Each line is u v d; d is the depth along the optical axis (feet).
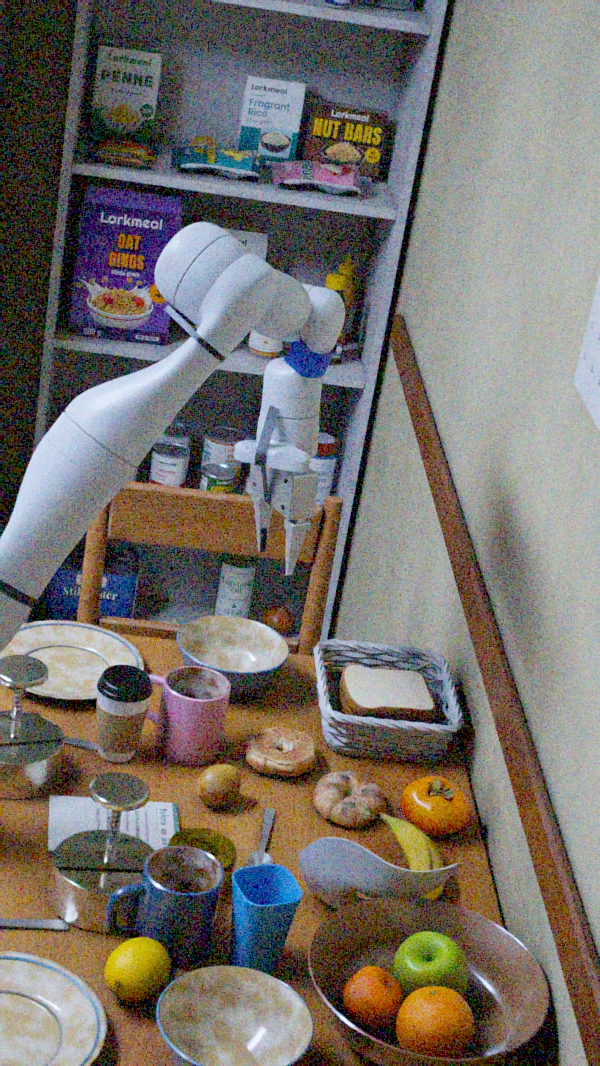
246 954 5.691
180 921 5.629
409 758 7.086
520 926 6.053
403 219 10.483
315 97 11.054
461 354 8.449
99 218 10.514
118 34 10.823
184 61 10.915
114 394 5.547
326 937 5.668
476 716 7.146
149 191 10.683
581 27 6.801
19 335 11.725
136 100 10.668
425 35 10.227
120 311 10.788
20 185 11.279
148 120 10.730
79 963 5.671
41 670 6.404
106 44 10.507
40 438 10.988
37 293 11.603
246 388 11.896
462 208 8.913
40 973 5.520
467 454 8.000
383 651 7.538
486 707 6.986
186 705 6.692
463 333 8.464
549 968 5.633
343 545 11.426
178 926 5.638
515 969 5.714
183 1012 5.389
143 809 6.485
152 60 10.571
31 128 11.122
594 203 6.266
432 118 10.272
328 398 11.958
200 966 5.754
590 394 5.933
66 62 10.952
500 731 6.478
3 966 5.522
